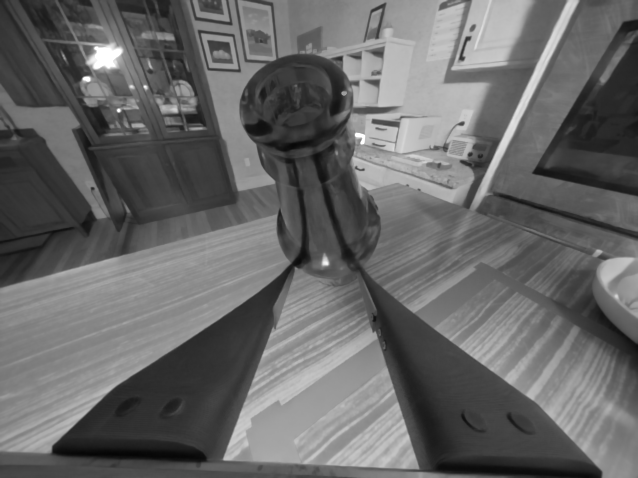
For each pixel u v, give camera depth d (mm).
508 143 747
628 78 764
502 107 1174
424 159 1221
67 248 2026
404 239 577
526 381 292
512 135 732
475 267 484
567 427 252
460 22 1212
